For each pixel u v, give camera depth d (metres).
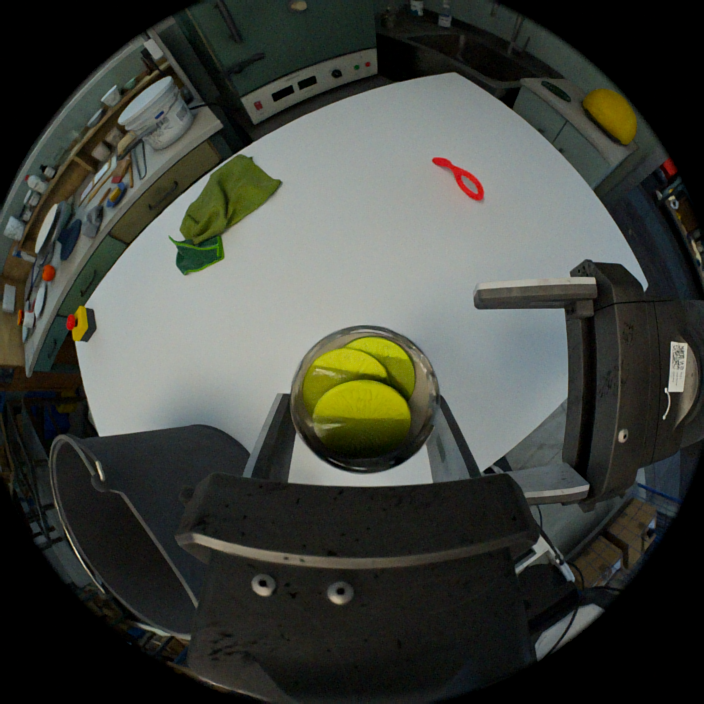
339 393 0.114
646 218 1.040
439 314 0.391
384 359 0.125
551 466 0.103
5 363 0.440
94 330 0.471
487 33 0.438
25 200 0.359
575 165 0.475
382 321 0.399
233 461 0.341
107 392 0.453
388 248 0.409
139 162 0.552
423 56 0.524
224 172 0.462
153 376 0.437
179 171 0.596
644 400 0.057
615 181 0.539
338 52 0.513
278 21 0.314
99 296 0.486
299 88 0.622
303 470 0.389
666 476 0.794
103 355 0.464
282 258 0.427
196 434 0.341
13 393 0.933
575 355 0.106
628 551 0.485
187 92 0.557
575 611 0.129
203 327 0.432
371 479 0.377
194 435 0.334
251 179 0.435
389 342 0.125
